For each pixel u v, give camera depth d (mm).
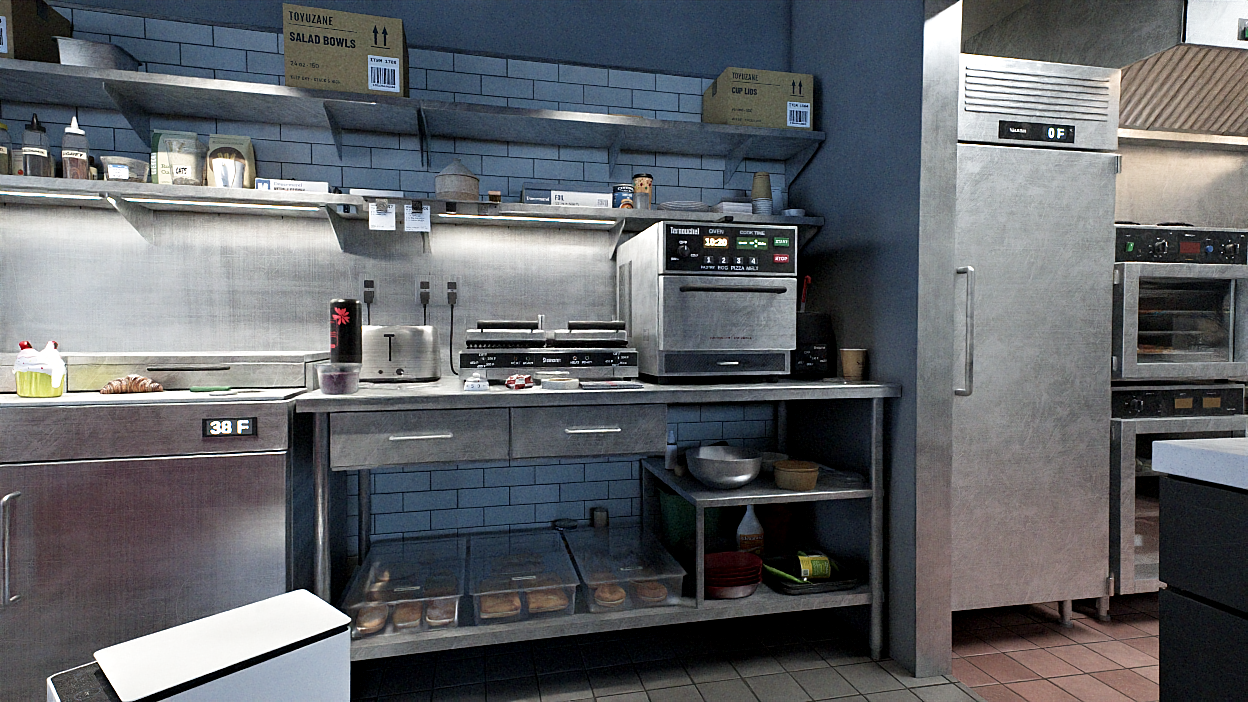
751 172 2701
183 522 1562
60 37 1926
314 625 1309
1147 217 3164
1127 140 3063
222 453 1595
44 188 1892
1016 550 2146
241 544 1592
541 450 1774
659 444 1853
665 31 2596
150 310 2201
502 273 2467
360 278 2345
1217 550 792
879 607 2067
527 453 1765
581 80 2523
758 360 2021
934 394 1962
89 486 1516
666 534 2459
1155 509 2594
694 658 2075
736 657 2083
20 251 2116
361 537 2303
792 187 2707
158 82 1933
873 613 2072
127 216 2038
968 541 2103
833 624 2321
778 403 2693
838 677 1969
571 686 1912
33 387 1574
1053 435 2169
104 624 1531
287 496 1624
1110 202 2196
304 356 1854
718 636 2224
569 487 2554
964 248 2071
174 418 1557
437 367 2138
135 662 1177
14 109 2107
